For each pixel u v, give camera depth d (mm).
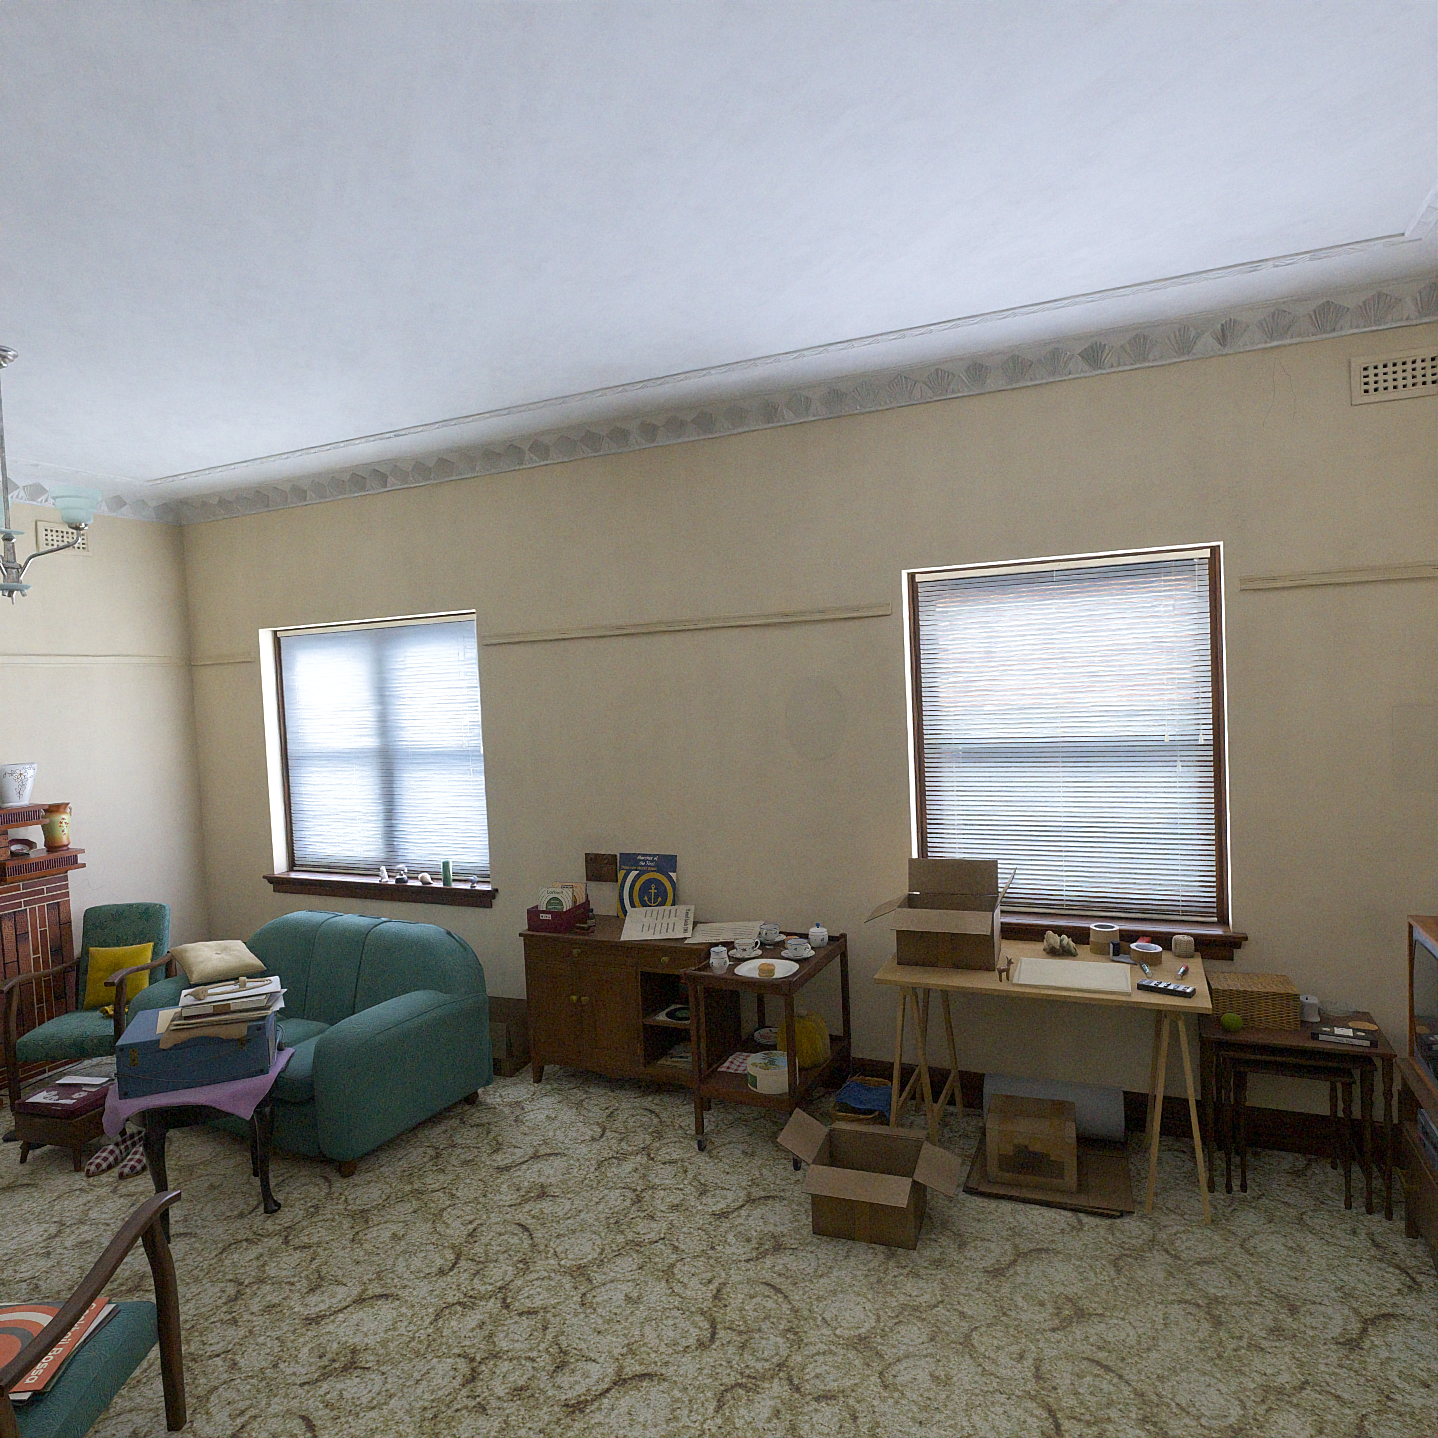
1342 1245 2875
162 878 5560
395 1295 2853
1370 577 3240
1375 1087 3333
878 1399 2355
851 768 4070
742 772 4283
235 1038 3288
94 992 4658
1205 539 3462
